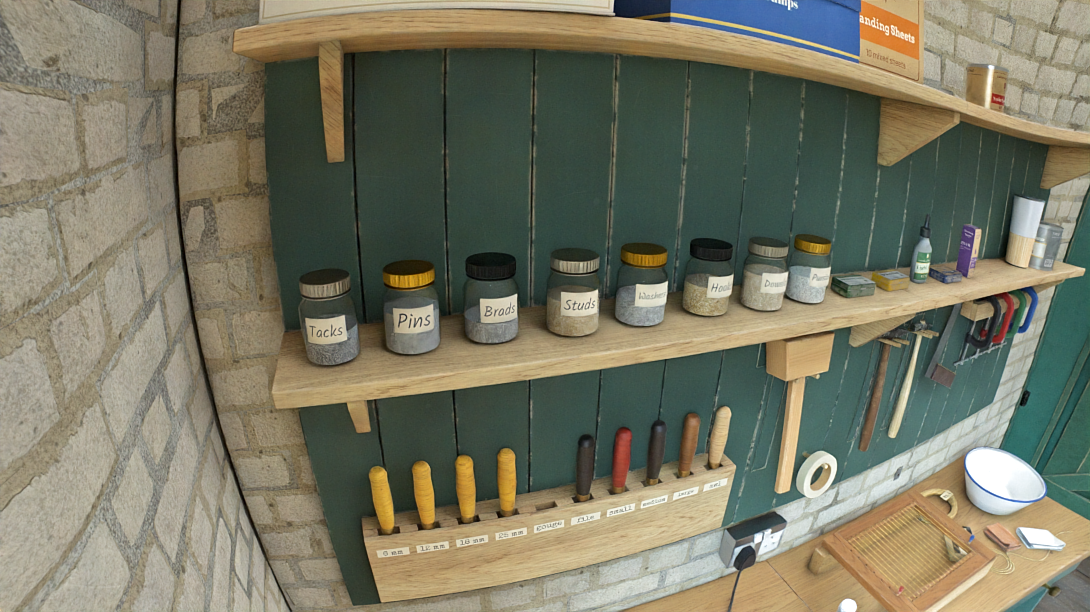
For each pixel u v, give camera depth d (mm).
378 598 892
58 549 244
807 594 1124
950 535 1115
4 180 234
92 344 331
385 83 626
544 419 863
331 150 593
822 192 892
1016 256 1117
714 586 1188
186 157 584
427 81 642
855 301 837
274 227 640
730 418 997
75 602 252
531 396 841
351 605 909
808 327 762
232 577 599
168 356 542
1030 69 1044
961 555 1102
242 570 658
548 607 1061
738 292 860
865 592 1091
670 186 795
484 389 812
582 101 711
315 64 589
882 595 972
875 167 918
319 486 780
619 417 909
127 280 426
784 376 916
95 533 286
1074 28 1048
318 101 607
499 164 707
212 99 576
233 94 585
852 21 586
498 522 835
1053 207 1304
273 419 743
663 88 739
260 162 627
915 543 1106
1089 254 1943
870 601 1059
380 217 681
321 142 625
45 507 239
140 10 405
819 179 880
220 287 660
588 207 766
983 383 1401
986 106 816
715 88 763
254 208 643
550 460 895
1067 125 1189
